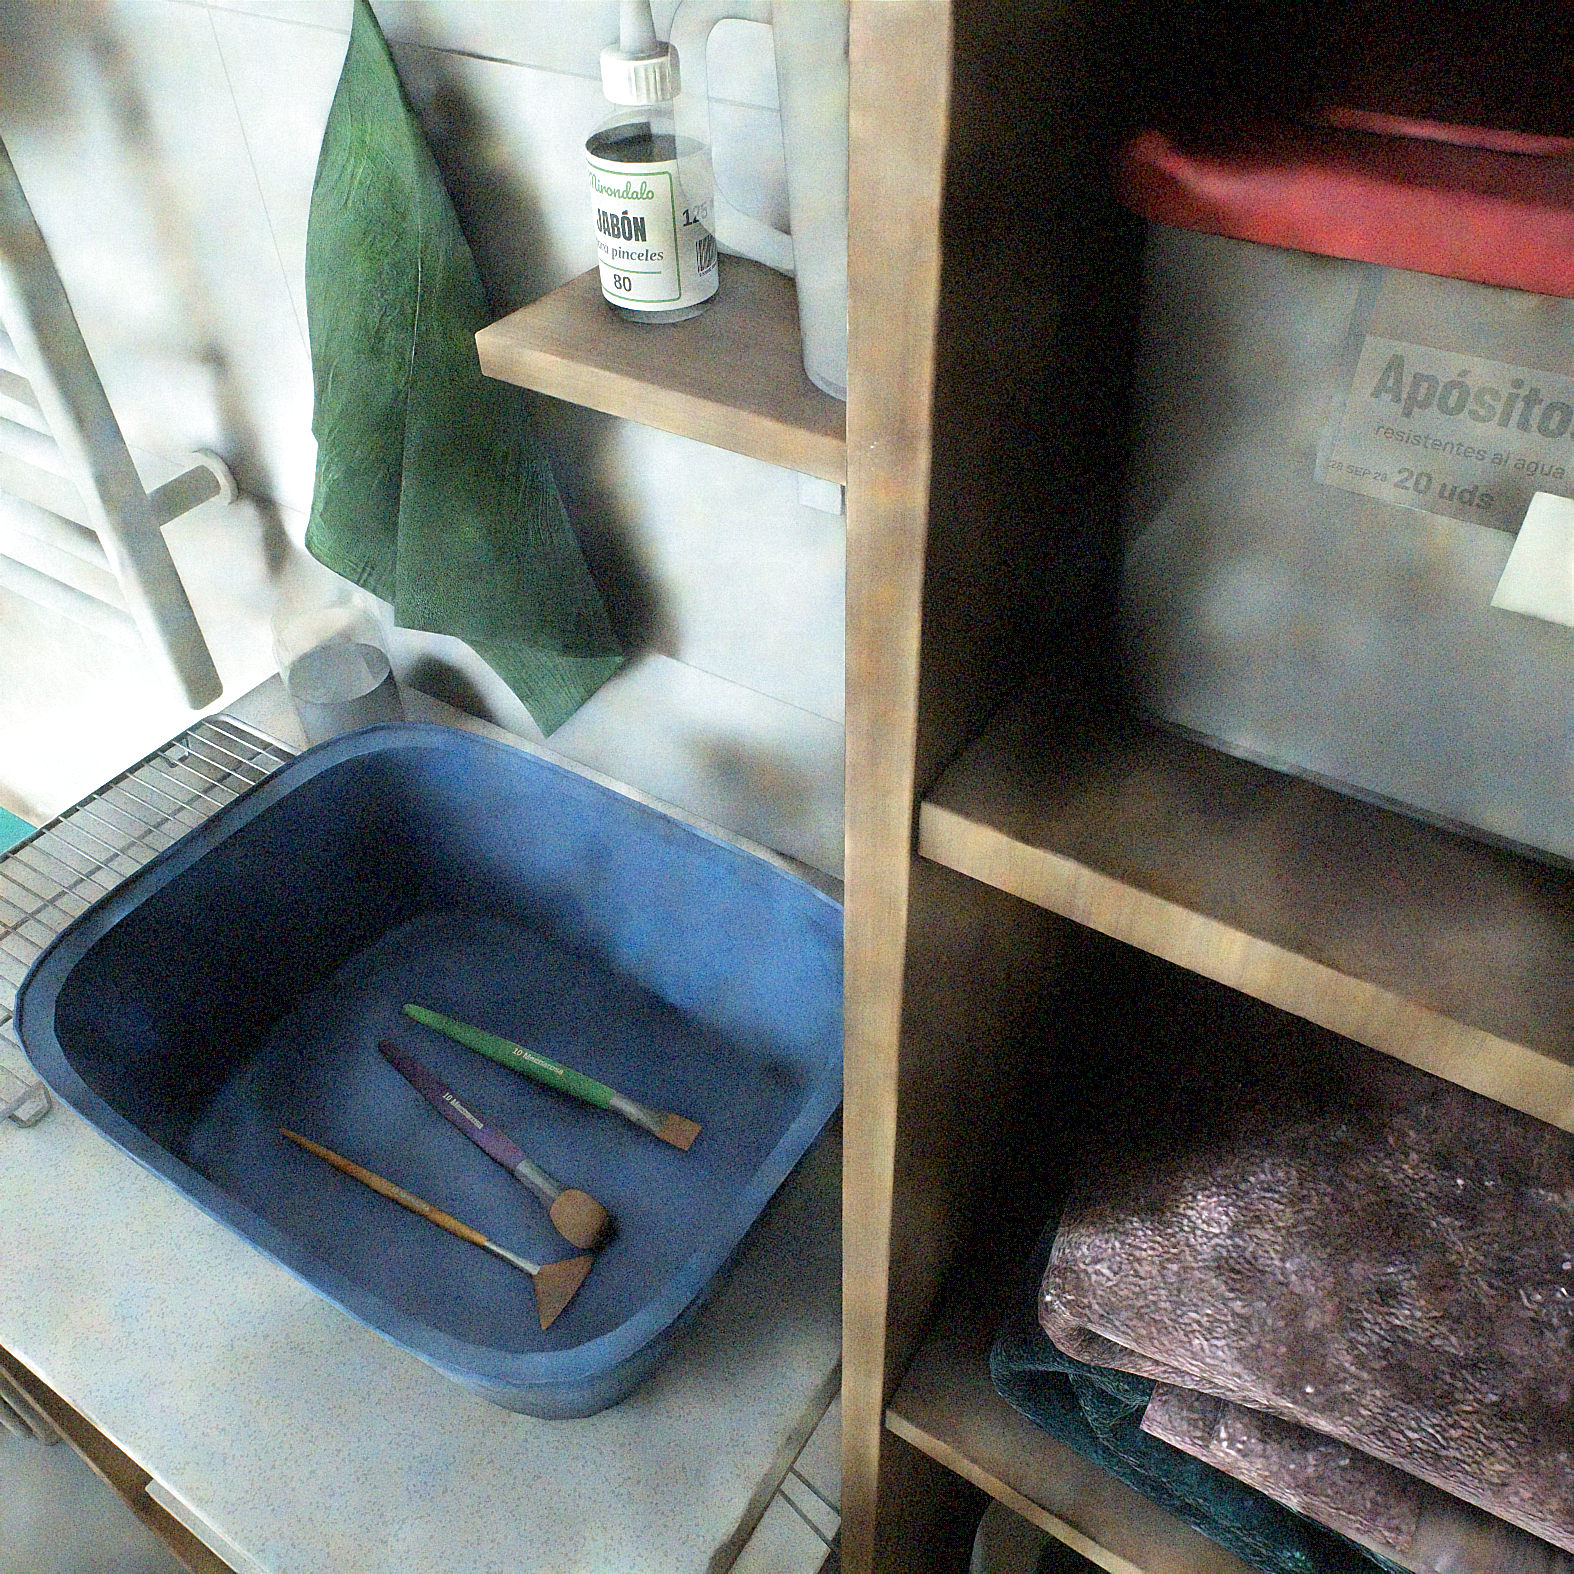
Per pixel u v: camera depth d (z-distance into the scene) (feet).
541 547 2.282
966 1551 2.725
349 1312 1.611
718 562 2.305
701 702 2.560
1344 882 0.917
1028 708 1.062
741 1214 1.704
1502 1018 0.832
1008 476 0.909
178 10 2.248
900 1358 1.680
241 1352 1.987
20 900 2.668
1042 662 1.104
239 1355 1.984
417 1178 2.176
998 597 0.980
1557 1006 0.837
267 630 3.360
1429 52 0.836
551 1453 1.869
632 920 2.353
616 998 2.430
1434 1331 1.340
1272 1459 1.365
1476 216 0.673
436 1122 2.251
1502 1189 1.455
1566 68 0.803
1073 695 1.072
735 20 1.705
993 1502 2.489
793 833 2.643
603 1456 1.864
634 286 1.704
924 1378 1.731
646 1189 2.148
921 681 0.910
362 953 2.510
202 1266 2.088
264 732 2.923
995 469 0.885
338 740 2.392
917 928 1.103
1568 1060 0.809
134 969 2.142
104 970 2.094
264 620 3.337
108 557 2.929
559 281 2.129
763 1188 1.728
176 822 2.818
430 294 2.024
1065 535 1.059
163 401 2.994
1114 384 1.027
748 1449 1.864
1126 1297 1.404
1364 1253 1.396
